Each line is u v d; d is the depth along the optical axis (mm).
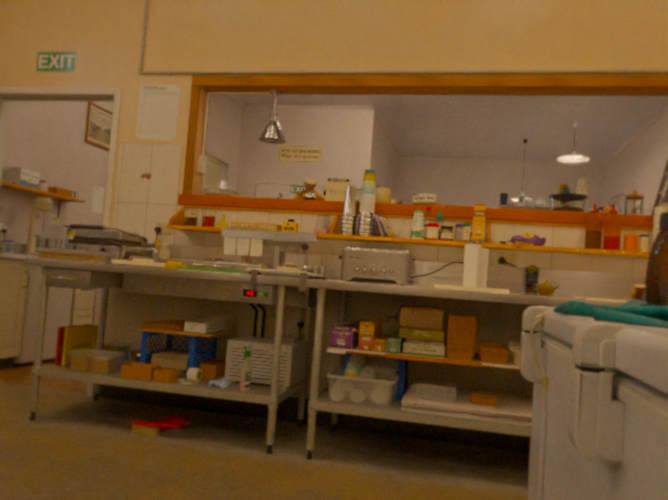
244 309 3741
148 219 3913
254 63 3832
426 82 3571
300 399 3519
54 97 4190
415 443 3348
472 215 3449
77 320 5402
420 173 13782
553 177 13158
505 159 13315
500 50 3509
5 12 4259
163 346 3617
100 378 3160
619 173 11631
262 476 2619
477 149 12569
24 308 4734
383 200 3611
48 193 5442
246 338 3400
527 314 1193
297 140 10257
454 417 2787
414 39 3621
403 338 3089
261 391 3064
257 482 2539
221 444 3054
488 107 9608
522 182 13290
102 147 6527
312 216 3680
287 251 3699
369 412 2850
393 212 3548
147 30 4010
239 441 3132
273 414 2954
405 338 3223
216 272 3017
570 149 11989
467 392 3238
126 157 3976
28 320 4757
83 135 6226
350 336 2999
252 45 3843
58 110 5826
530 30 3480
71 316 5344
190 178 3856
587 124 10158
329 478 2657
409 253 3302
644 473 551
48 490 2287
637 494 567
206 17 3924
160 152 3926
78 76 4100
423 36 3611
